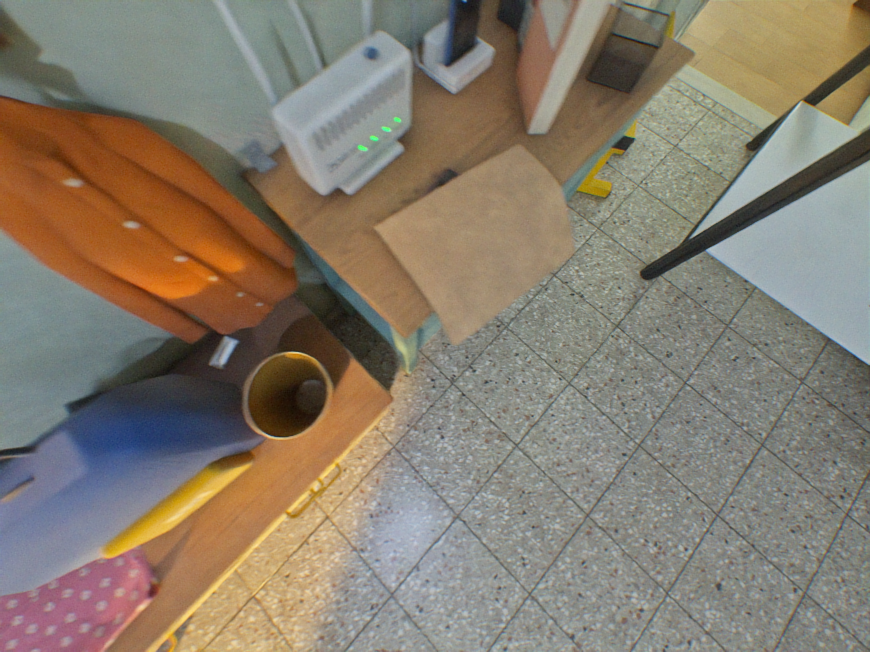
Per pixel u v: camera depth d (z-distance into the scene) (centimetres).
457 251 46.6
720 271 131.6
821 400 117.0
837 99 157.7
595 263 132.6
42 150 26.7
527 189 50.0
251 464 68.0
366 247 48.1
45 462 37.4
